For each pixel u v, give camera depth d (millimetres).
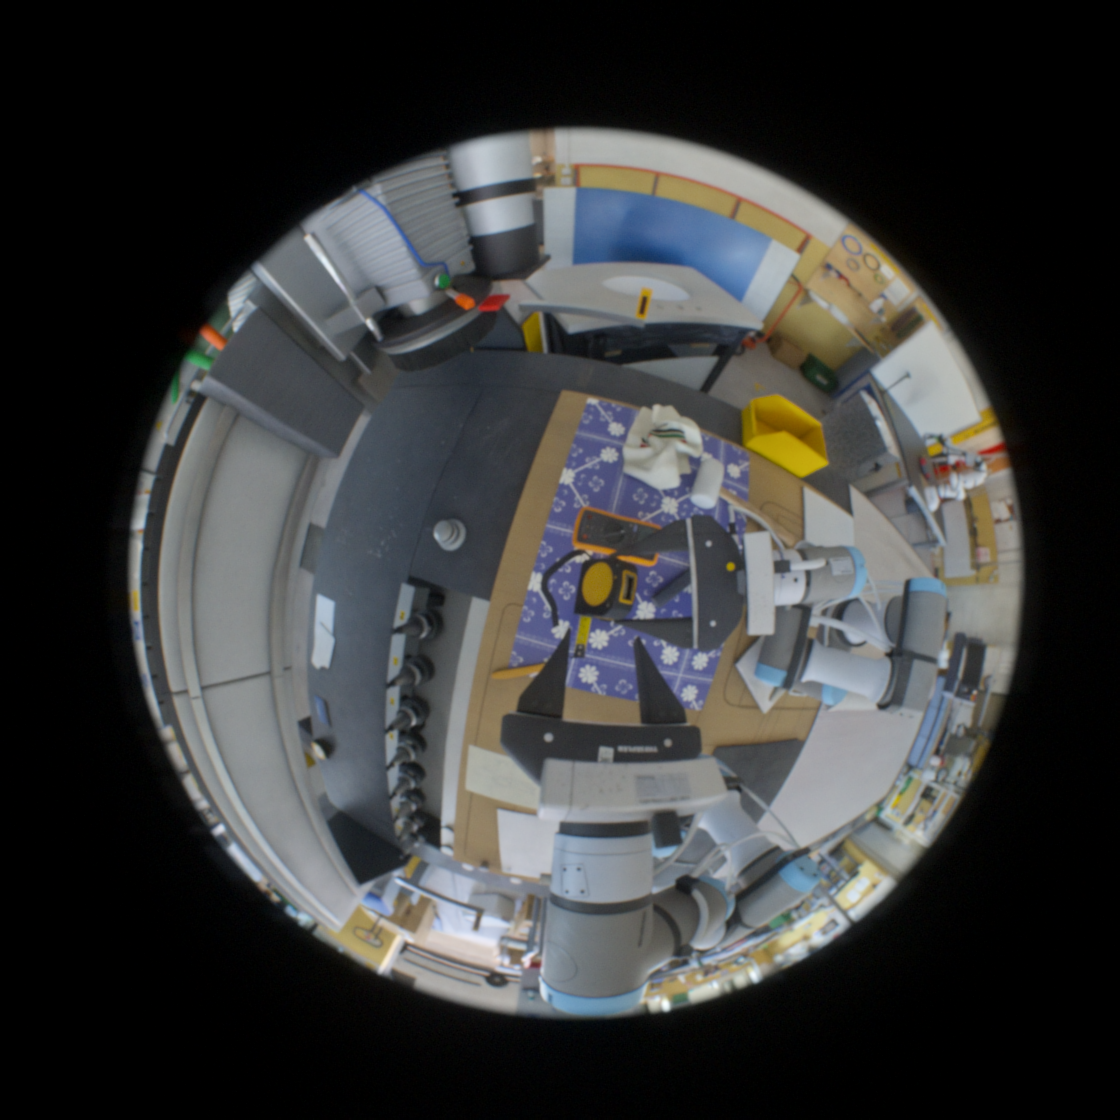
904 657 117
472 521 526
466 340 223
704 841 445
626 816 77
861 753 457
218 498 89
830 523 512
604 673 492
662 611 501
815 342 1167
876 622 191
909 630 123
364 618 508
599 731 152
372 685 496
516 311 499
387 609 511
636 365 852
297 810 153
